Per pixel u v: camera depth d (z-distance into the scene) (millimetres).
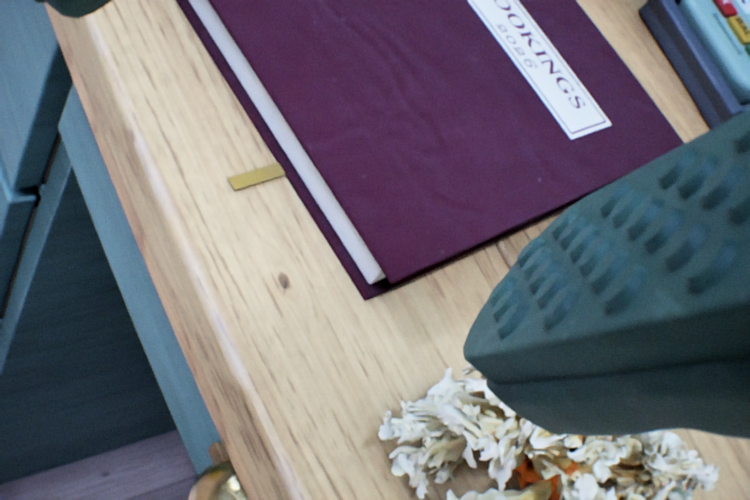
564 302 53
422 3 364
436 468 260
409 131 316
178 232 266
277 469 244
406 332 289
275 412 250
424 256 287
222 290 262
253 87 304
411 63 338
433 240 293
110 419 858
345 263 289
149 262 283
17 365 620
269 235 282
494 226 312
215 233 272
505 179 329
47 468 913
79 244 506
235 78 308
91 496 931
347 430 259
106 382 751
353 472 252
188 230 267
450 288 310
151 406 886
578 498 225
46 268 511
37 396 699
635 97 415
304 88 300
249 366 253
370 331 282
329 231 293
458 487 267
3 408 685
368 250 285
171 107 289
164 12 311
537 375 59
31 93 408
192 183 278
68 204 460
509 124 349
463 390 265
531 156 345
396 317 291
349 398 265
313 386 261
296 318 271
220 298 261
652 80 471
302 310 273
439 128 325
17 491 891
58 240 489
